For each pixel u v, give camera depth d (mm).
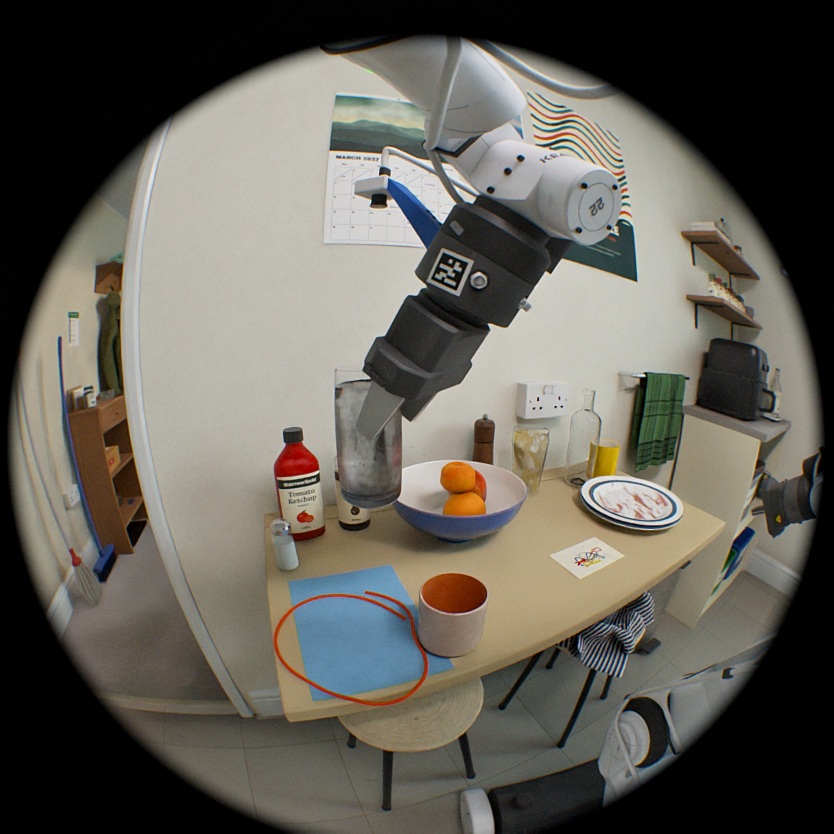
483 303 247
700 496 1148
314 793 621
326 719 914
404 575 559
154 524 636
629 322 982
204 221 529
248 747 739
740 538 1399
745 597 1169
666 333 1074
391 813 579
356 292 689
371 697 332
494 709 962
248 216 561
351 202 624
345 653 396
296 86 472
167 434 620
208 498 687
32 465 943
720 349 1052
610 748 360
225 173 507
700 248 1064
